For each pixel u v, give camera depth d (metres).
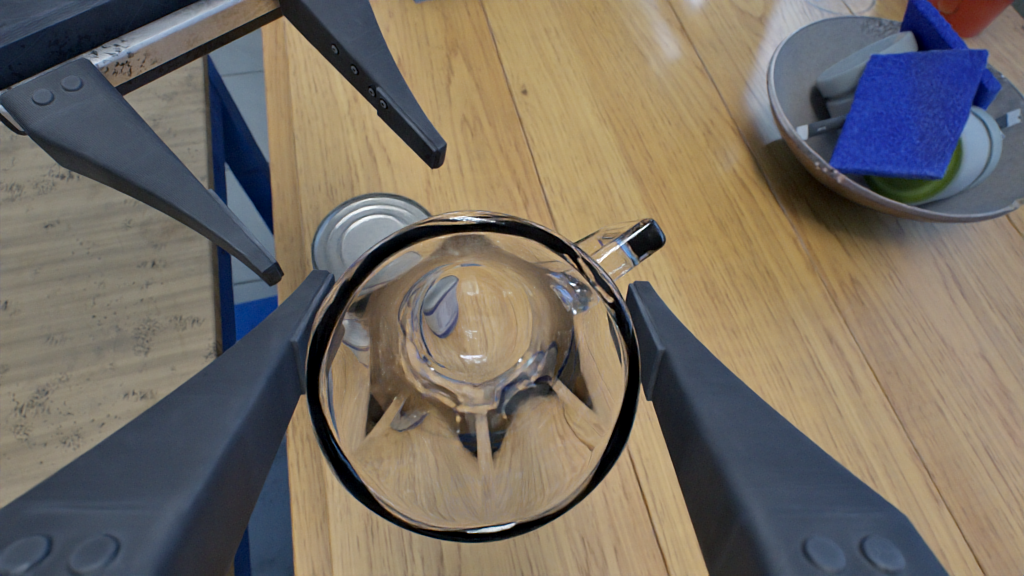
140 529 0.062
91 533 0.061
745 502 0.070
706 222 0.453
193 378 0.085
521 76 0.516
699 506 0.082
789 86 0.469
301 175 0.448
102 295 0.435
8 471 0.373
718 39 0.558
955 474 0.371
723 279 0.429
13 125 0.146
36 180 0.479
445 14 0.548
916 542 0.066
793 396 0.389
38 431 0.386
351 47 0.160
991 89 0.380
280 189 0.476
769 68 0.437
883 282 0.437
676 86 0.523
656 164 0.477
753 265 0.436
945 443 0.380
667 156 0.482
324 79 0.498
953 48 0.395
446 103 0.494
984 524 0.357
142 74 0.163
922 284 0.438
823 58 0.486
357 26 0.162
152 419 0.076
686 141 0.492
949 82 0.372
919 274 0.443
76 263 0.446
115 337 0.420
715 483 0.077
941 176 0.360
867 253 0.449
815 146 0.482
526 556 0.331
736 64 0.542
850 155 0.399
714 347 0.402
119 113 0.137
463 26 0.542
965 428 0.386
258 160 0.698
